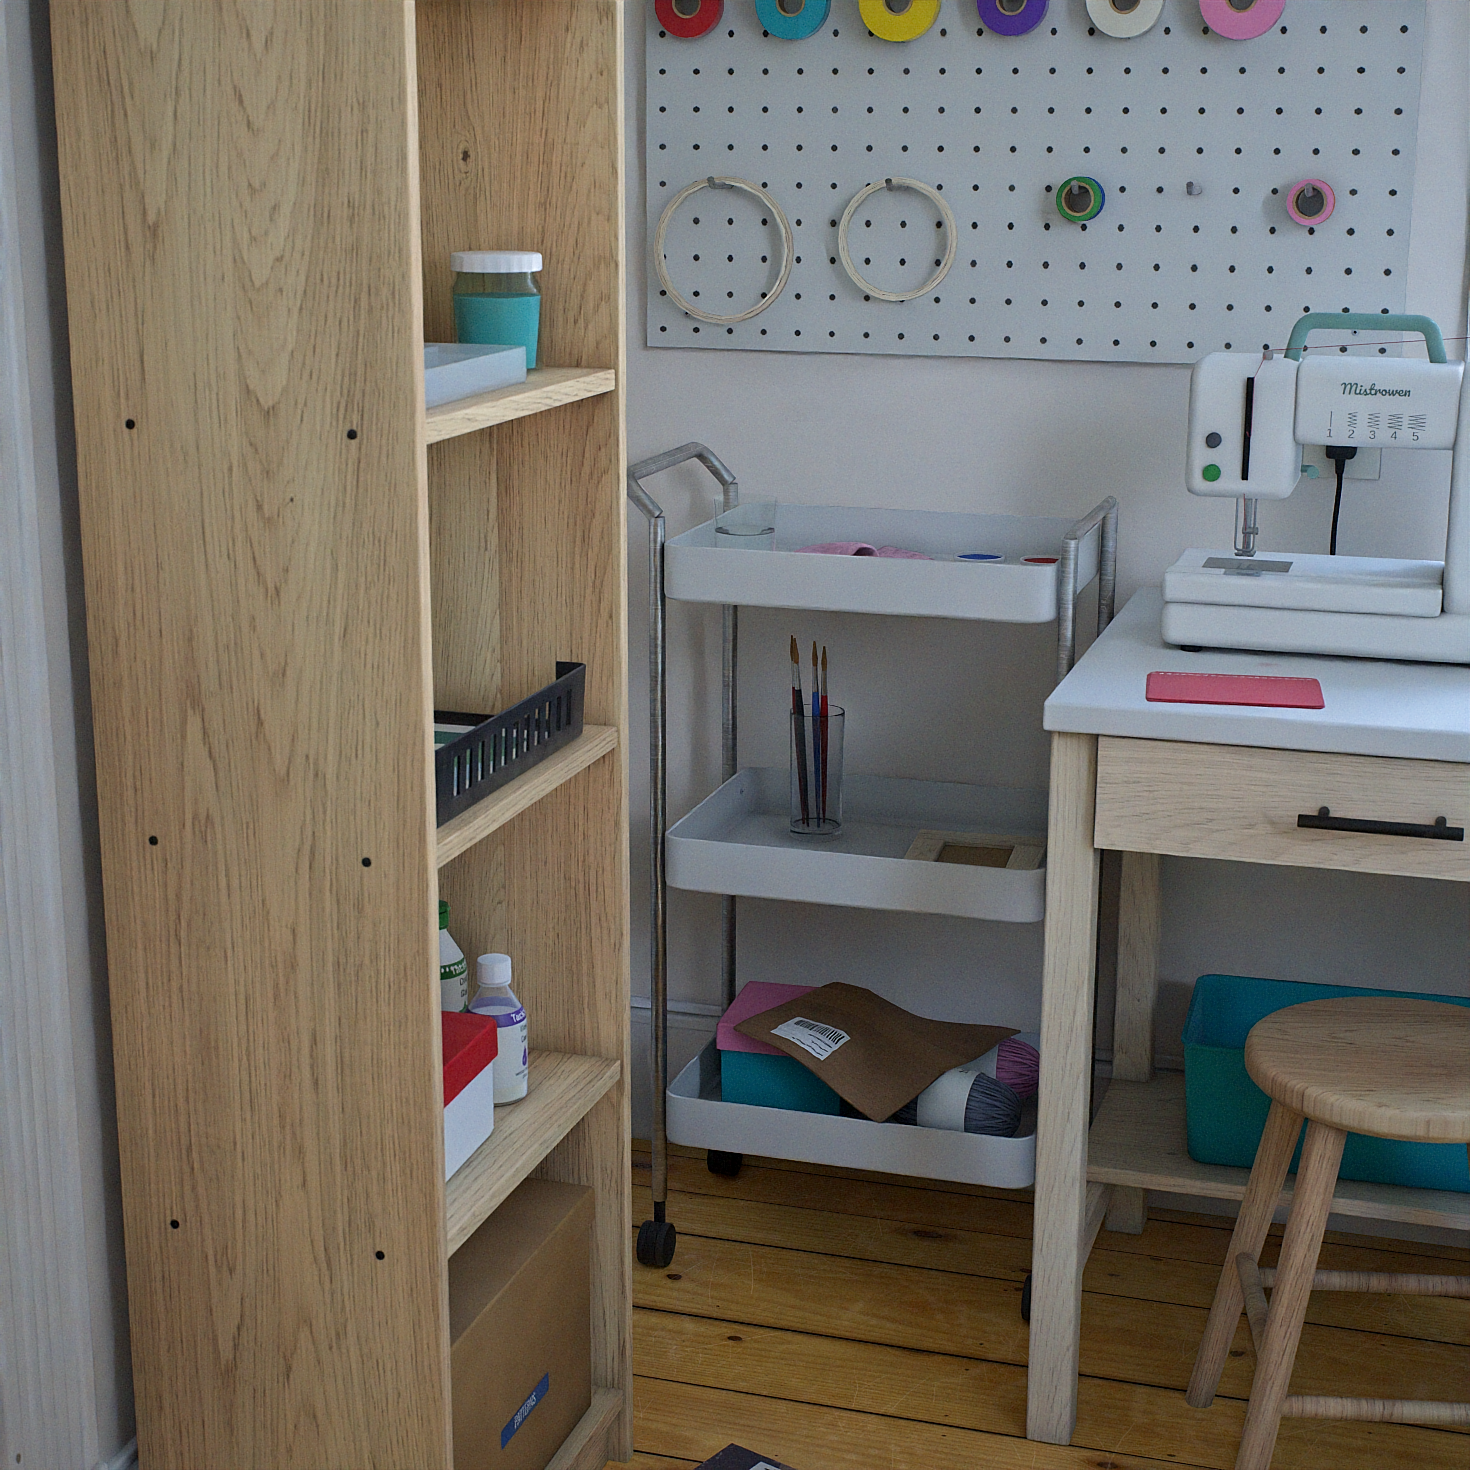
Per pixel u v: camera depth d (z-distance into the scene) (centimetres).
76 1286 192.7
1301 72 260.0
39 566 180.0
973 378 280.4
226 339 176.7
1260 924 285.0
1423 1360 259.1
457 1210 196.8
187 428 179.3
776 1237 287.0
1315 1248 217.0
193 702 184.5
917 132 273.7
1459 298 262.6
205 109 173.1
